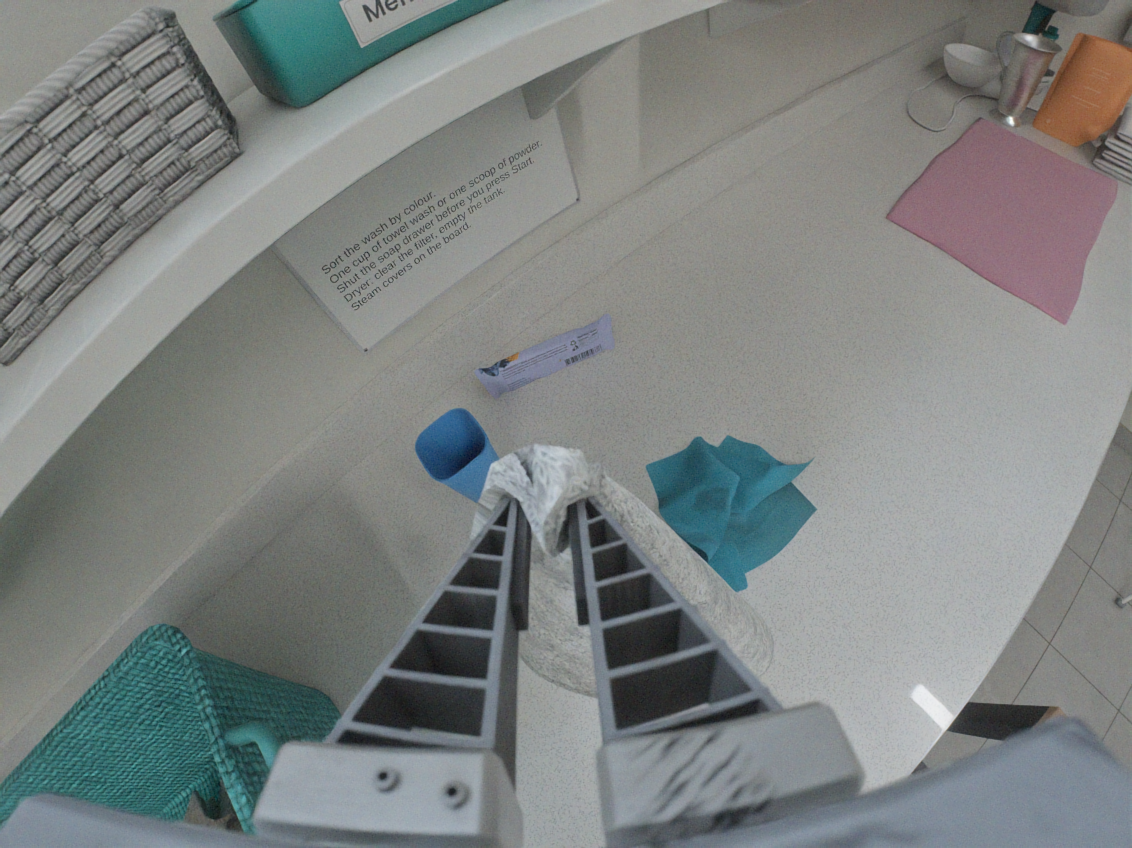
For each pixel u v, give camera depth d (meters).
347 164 0.152
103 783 0.301
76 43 0.167
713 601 0.190
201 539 0.461
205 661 0.286
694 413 0.503
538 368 0.534
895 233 0.571
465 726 0.060
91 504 0.348
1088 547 1.010
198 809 0.333
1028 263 0.499
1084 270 0.479
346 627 0.462
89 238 0.139
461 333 0.540
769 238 0.606
